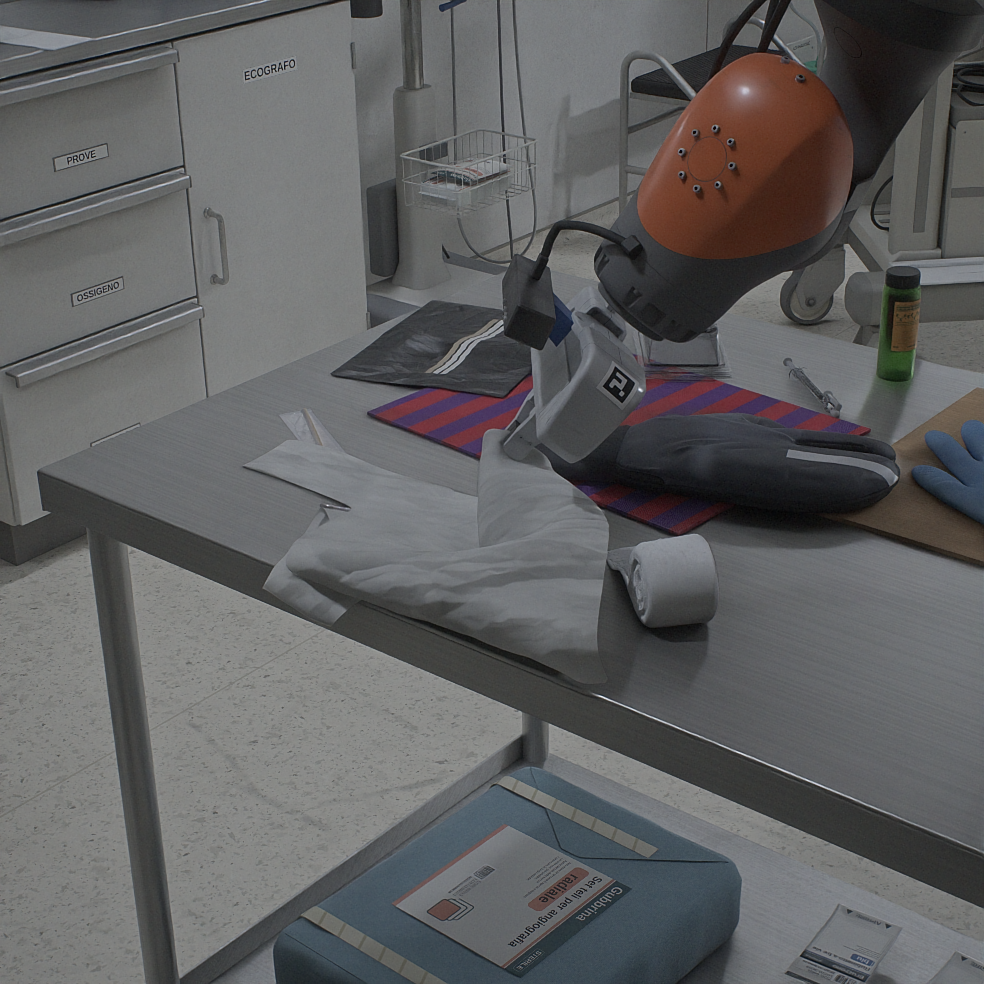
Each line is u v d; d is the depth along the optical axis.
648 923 1.773
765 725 1.155
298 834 2.557
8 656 3.011
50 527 3.331
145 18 3.184
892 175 3.806
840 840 1.100
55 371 3.129
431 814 2.070
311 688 2.901
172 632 3.069
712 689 1.194
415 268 4.024
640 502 1.435
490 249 4.670
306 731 2.790
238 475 1.504
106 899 2.439
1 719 2.841
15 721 2.834
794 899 1.939
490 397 1.631
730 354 1.721
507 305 1.319
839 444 1.465
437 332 1.775
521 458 1.373
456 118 4.046
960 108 3.647
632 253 1.278
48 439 3.195
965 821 1.061
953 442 1.496
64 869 2.499
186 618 3.111
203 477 1.502
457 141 4.461
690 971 1.841
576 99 4.790
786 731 1.148
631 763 2.695
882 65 1.267
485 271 4.138
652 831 1.904
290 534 1.407
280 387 1.672
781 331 1.772
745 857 2.004
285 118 3.435
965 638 1.246
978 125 3.657
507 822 1.924
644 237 1.281
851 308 3.721
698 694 1.189
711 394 1.626
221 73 3.283
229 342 3.475
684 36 5.101
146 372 3.331
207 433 1.582
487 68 4.477
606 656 1.234
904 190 3.715
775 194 1.238
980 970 1.790
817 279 4.230
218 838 2.553
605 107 4.899
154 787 1.665
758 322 1.795
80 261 3.147
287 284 3.556
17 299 3.065
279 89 3.404
